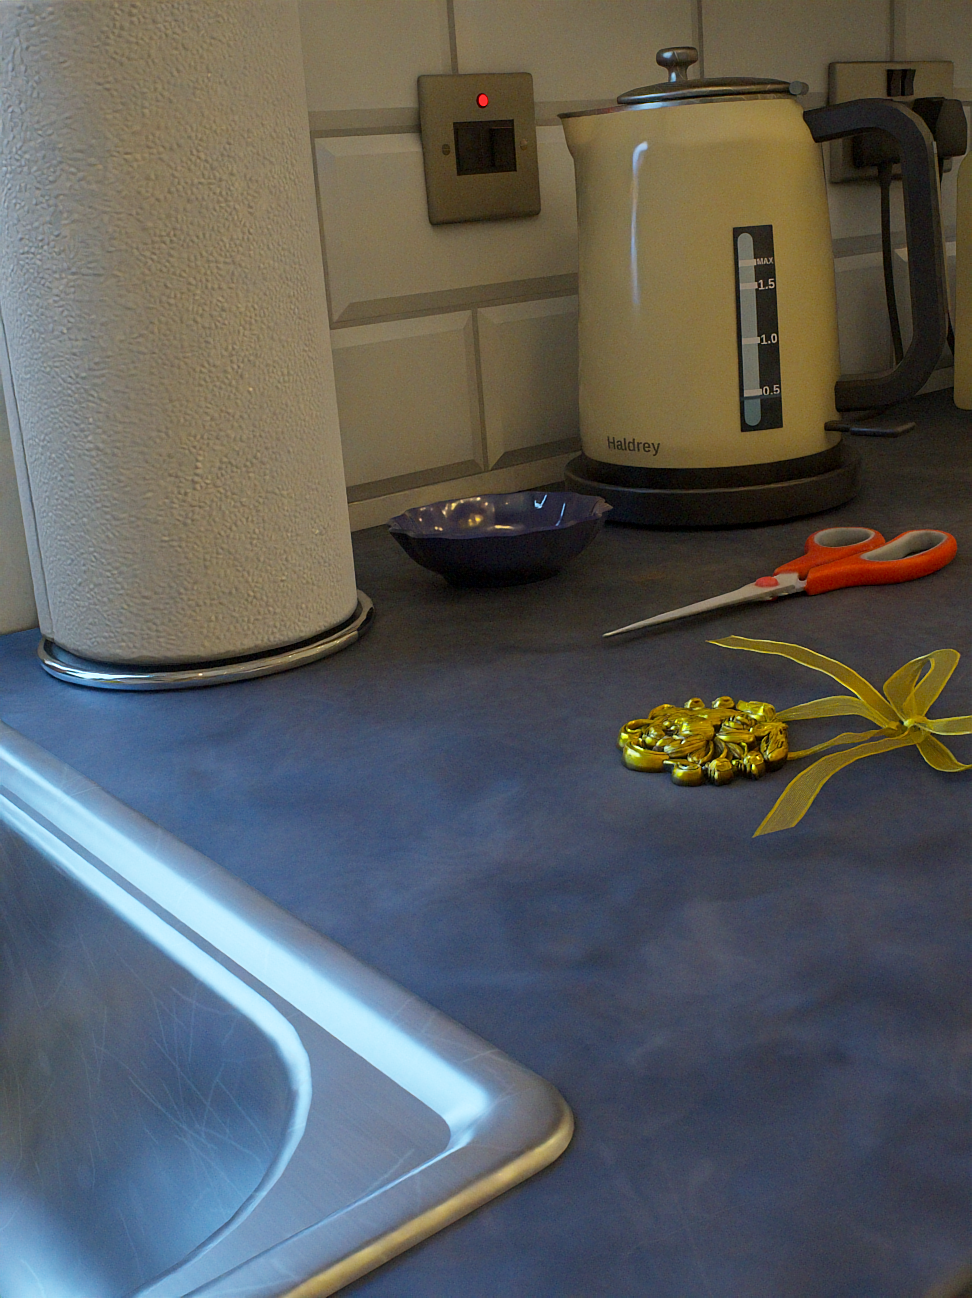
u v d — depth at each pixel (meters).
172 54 0.553
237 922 0.411
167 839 0.466
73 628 0.637
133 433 0.591
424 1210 0.288
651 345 0.799
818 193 0.800
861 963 0.371
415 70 0.842
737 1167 0.299
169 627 0.618
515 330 0.926
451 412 0.907
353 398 0.860
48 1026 0.523
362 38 0.816
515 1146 0.305
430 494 0.908
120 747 0.558
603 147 0.798
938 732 0.490
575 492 0.862
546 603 0.701
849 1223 0.280
